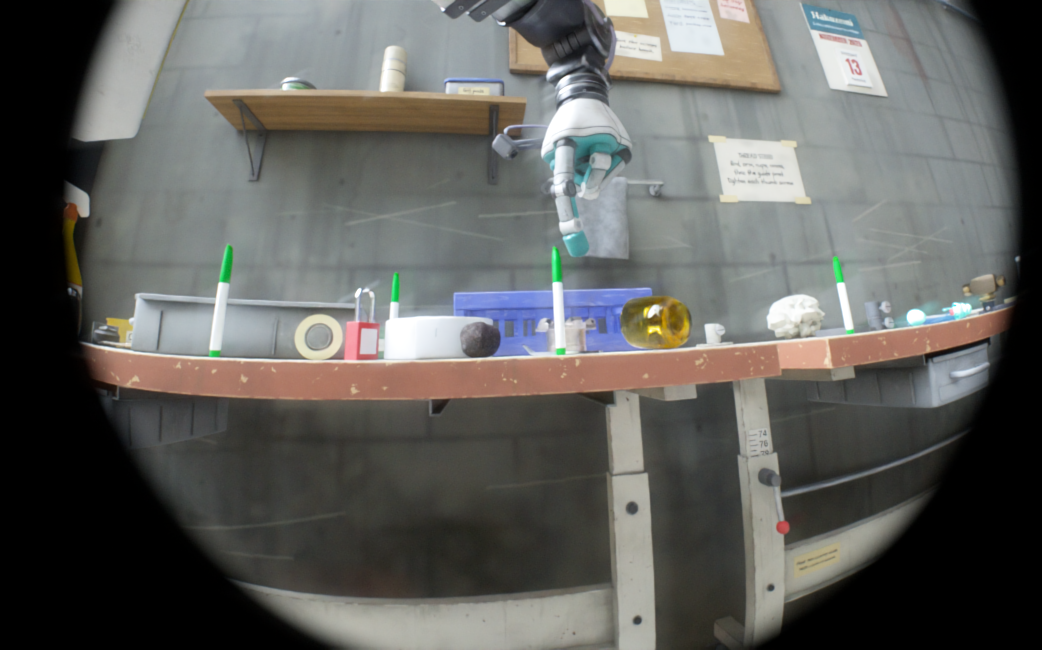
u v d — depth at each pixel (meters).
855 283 1.209
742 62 1.402
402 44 1.244
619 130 0.425
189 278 0.946
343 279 1.005
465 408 0.954
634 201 1.186
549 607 0.667
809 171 1.314
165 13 0.168
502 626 0.645
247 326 0.511
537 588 0.848
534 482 0.923
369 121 1.090
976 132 1.552
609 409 0.766
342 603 0.603
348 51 1.210
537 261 1.090
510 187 1.145
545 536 0.888
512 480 0.918
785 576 0.727
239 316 0.511
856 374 0.682
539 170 1.174
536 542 0.881
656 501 0.943
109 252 0.926
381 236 1.052
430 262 1.049
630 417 0.767
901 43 1.632
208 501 0.797
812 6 1.588
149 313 0.470
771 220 1.233
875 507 0.996
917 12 1.749
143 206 0.979
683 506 0.947
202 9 1.191
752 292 1.149
